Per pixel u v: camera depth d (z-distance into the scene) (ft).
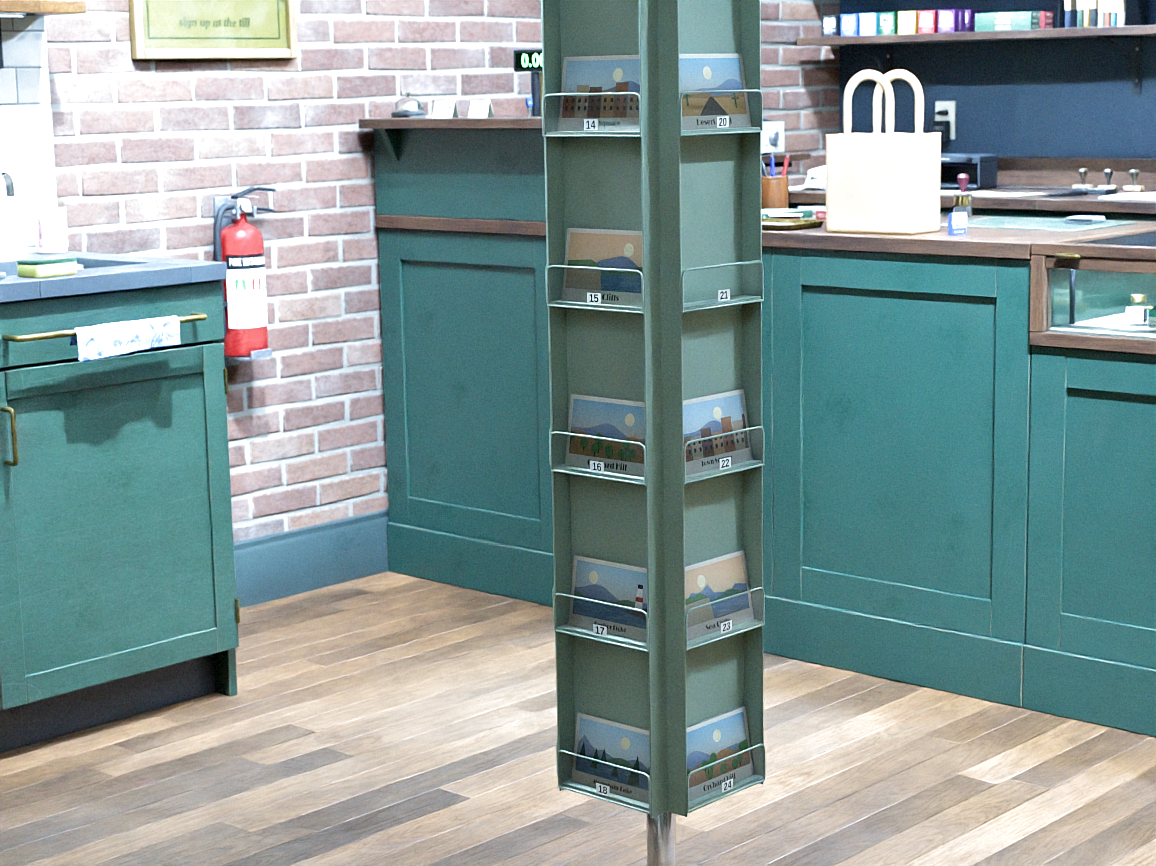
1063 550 12.950
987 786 11.837
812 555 14.322
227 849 11.094
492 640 15.156
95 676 12.969
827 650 14.286
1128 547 12.641
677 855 10.878
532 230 15.649
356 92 16.653
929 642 13.691
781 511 14.423
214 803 11.814
